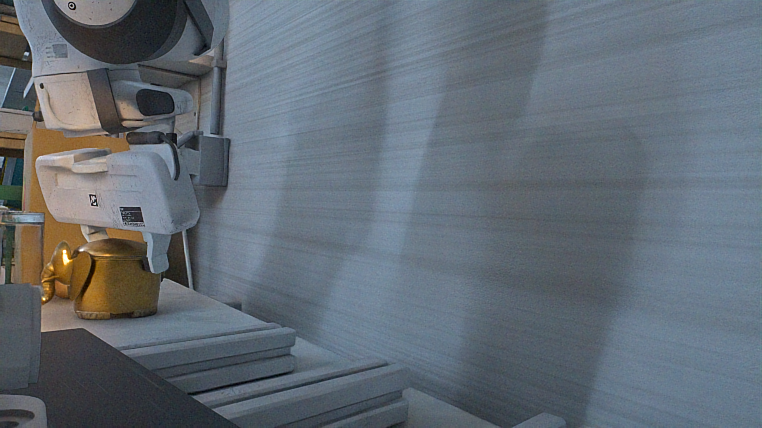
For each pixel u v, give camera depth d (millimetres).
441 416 304
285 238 712
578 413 364
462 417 304
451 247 466
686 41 318
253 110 809
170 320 513
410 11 522
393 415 283
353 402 261
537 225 396
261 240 770
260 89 791
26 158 873
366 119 574
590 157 364
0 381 108
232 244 854
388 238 537
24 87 2551
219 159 868
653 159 330
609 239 351
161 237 501
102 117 455
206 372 323
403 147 523
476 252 443
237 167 850
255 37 813
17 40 1720
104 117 455
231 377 334
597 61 363
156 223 469
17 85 2512
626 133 345
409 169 515
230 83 886
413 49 517
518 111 414
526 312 401
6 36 1683
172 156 455
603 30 360
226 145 874
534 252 398
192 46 449
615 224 348
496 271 426
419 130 505
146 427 183
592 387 357
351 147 595
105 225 514
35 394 208
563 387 374
